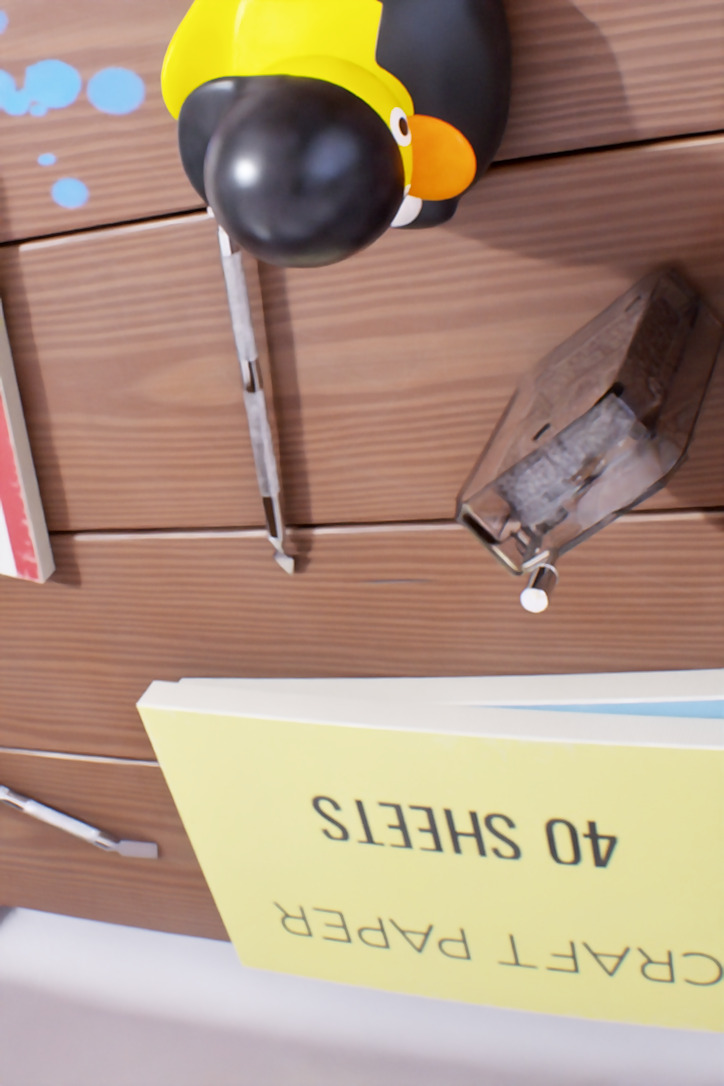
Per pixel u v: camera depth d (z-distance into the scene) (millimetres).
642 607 377
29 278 420
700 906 387
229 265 373
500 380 364
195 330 401
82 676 499
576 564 380
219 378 406
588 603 384
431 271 358
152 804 518
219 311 394
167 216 390
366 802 428
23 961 603
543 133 325
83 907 577
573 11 307
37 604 491
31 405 445
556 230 336
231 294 378
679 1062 440
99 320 416
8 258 420
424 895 438
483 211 343
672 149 312
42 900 589
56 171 396
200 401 413
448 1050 484
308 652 443
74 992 576
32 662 508
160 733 456
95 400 432
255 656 454
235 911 488
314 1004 528
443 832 419
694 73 300
